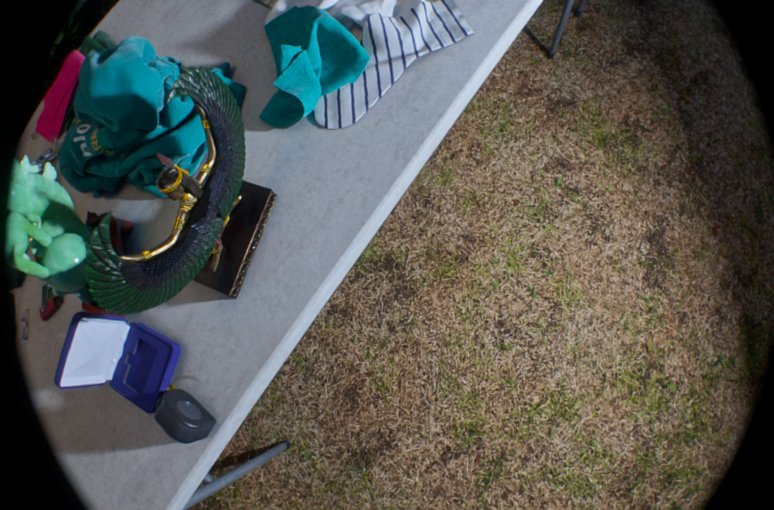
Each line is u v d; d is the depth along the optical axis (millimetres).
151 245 432
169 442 365
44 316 415
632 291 1049
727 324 980
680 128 1169
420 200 1206
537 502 930
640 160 1153
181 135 410
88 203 464
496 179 1195
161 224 438
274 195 422
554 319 1054
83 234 382
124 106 347
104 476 360
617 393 979
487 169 1206
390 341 1094
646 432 939
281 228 416
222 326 393
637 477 910
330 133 443
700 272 1036
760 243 1027
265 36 502
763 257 1013
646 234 1086
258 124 460
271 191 412
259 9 521
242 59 496
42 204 326
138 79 349
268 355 379
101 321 346
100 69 336
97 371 354
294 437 1051
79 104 363
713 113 1169
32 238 320
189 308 403
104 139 376
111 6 721
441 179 1217
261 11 519
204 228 350
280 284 398
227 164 362
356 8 453
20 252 278
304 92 430
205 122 326
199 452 359
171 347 372
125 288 285
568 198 1149
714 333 981
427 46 457
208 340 391
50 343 414
